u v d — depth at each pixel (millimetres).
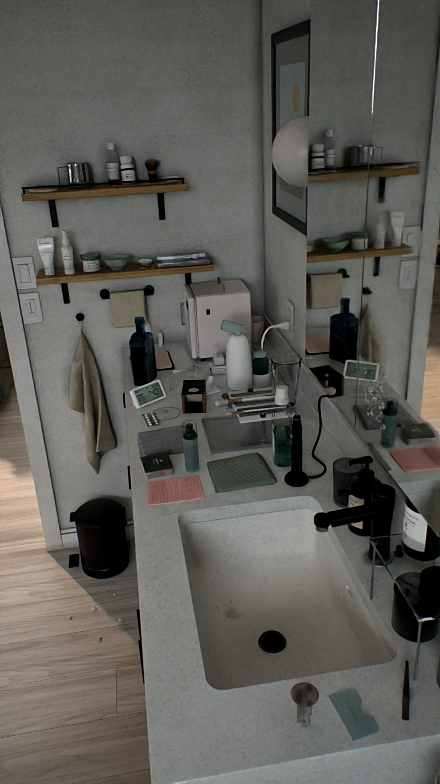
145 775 1874
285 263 2132
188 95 2172
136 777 1870
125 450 2686
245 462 1649
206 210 2336
